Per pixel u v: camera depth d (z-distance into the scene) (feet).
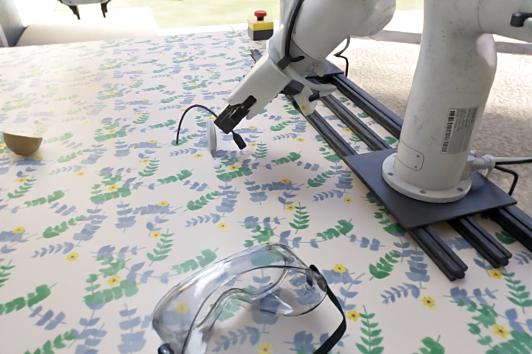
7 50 3.849
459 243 1.731
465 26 1.486
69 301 1.469
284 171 2.178
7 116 2.699
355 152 2.217
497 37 12.971
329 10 1.613
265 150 2.359
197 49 3.910
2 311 1.432
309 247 1.704
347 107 2.851
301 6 1.708
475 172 2.027
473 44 1.527
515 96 9.091
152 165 2.217
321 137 2.492
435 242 1.656
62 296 1.487
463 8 1.422
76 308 1.444
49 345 1.324
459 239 1.752
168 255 1.661
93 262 1.627
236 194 2.005
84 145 2.390
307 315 1.427
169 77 3.300
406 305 1.466
